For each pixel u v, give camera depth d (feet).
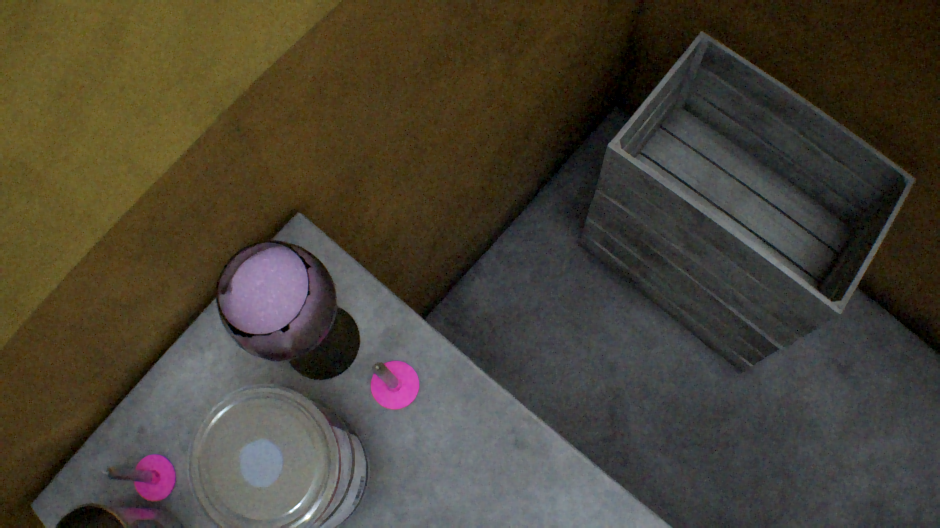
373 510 2.520
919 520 4.797
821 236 4.674
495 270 5.748
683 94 4.887
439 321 5.646
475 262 5.797
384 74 2.818
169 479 2.597
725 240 3.962
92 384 2.524
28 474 2.508
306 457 2.102
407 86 3.033
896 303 5.210
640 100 5.835
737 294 4.379
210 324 2.800
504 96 3.983
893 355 5.245
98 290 2.224
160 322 2.658
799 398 5.212
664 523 2.427
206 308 2.827
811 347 5.333
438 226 4.532
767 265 3.831
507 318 5.612
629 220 4.672
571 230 5.811
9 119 1.528
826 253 4.632
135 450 2.650
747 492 5.019
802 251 4.651
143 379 2.745
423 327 2.732
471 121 3.845
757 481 5.039
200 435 2.152
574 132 5.654
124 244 2.193
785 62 4.232
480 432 2.586
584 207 5.868
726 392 5.282
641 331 5.494
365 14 2.443
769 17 4.035
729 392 5.280
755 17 4.125
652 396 5.322
